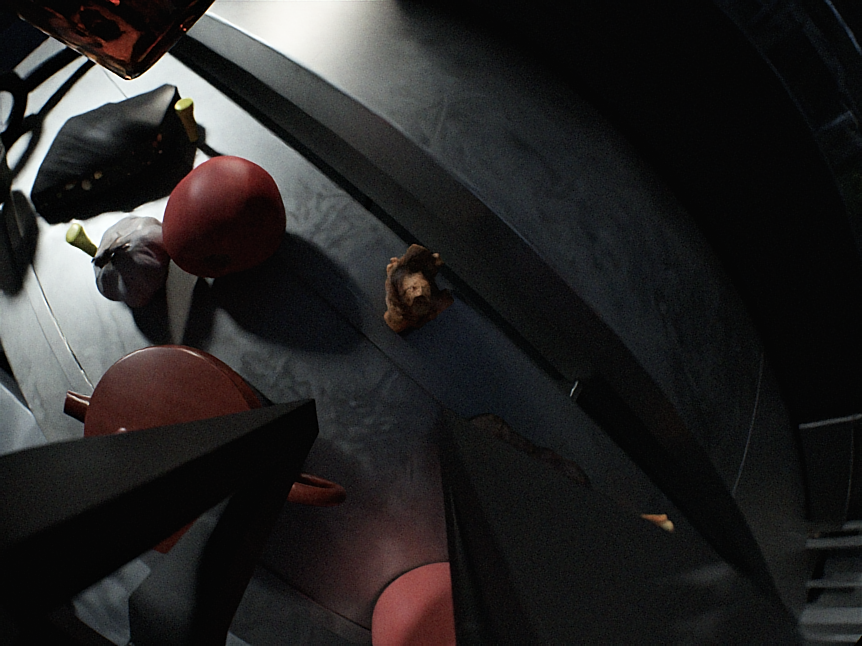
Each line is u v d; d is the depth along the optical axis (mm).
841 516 175
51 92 148
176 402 105
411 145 167
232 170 126
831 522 201
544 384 212
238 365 166
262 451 56
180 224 121
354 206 206
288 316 180
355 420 176
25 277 123
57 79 151
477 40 211
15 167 127
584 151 204
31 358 119
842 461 170
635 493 214
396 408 184
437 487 178
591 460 209
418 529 169
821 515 226
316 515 157
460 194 173
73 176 130
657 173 233
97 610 150
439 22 206
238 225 129
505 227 171
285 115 228
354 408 178
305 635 132
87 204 153
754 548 195
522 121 192
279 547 146
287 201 195
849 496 165
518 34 235
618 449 218
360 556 157
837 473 182
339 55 168
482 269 228
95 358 139
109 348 143
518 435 170
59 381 125
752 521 187
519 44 228
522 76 210
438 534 171
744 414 204
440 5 217
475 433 61
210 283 171
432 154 165
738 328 225
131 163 151
